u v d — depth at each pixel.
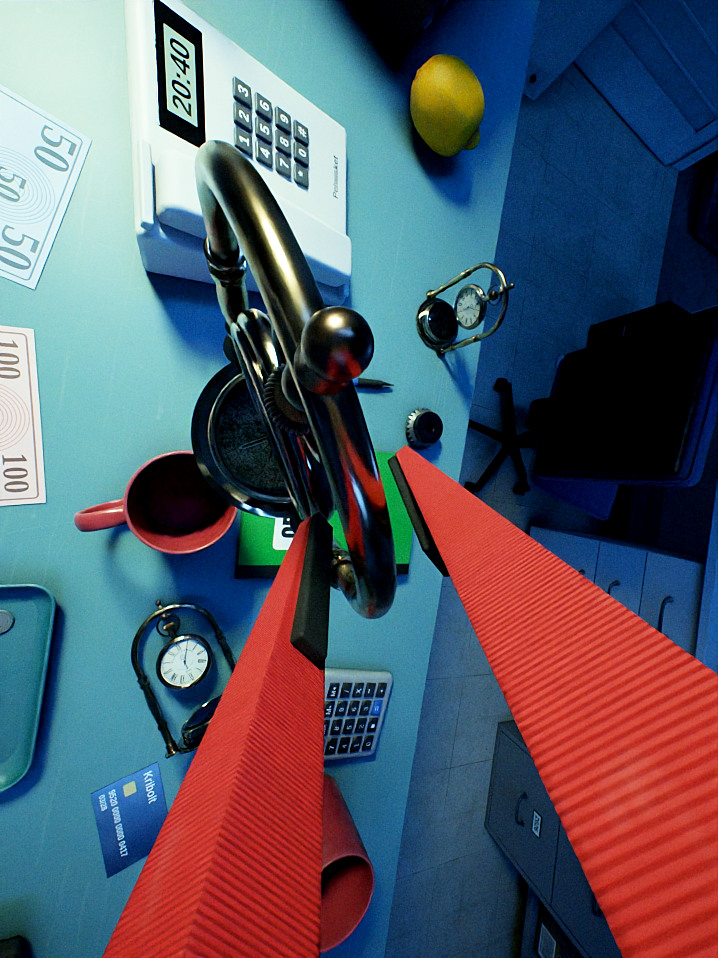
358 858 0.407
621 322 1.825
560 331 1.892
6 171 0.318
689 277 2.342
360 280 0.454
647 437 0.881
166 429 0.373
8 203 0.319
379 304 0.466
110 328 0.351
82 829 0.359
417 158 0.480
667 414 0.859
